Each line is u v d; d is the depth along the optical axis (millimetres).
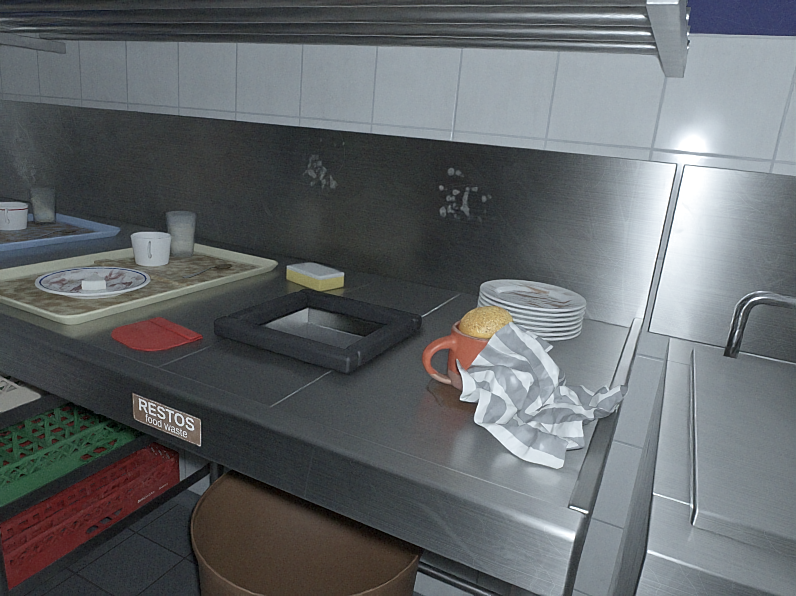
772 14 948
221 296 1093
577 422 621
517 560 502
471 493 517
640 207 1071
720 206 1013
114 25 1331
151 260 1235
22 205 1500
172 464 1575
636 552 609
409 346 927
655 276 1118
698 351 961
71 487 1524
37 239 1318
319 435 590
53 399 1185
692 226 1039
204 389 665
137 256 1235
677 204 1043
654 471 628
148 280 1068
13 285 1032
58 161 1773
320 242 1405
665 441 694
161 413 672
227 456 638
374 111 1305
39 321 888
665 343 1136
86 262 1211
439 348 766
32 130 1797
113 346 822
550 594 495
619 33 879
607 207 1097
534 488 576
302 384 758
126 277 1104
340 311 1046
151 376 685
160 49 1542
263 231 1475
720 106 1010
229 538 1165
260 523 1231
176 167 1560
